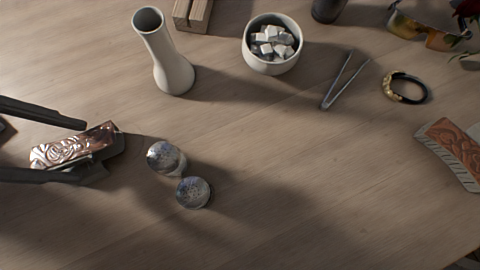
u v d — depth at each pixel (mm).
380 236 330
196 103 375
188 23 396
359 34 415
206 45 403
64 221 326
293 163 354
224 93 381
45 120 288
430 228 334
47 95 374
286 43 356
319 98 382
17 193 335
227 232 327
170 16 417
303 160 355
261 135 364
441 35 386
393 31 413
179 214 332
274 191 343
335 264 319
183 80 351
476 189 327
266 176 348
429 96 387
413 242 328
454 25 424
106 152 341
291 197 341
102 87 379
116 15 415
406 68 399
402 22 396
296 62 360
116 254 317
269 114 373
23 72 383
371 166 355
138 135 360
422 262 322
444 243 329
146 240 322
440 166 357
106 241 321
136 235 324
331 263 320
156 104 374
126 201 335
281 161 354
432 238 330
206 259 318
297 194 342
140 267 314
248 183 345
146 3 423
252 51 355
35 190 336
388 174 352
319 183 347
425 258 324
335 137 365
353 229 331
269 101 379
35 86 377
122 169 346
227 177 346
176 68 332
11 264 311
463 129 373
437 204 342
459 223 336
